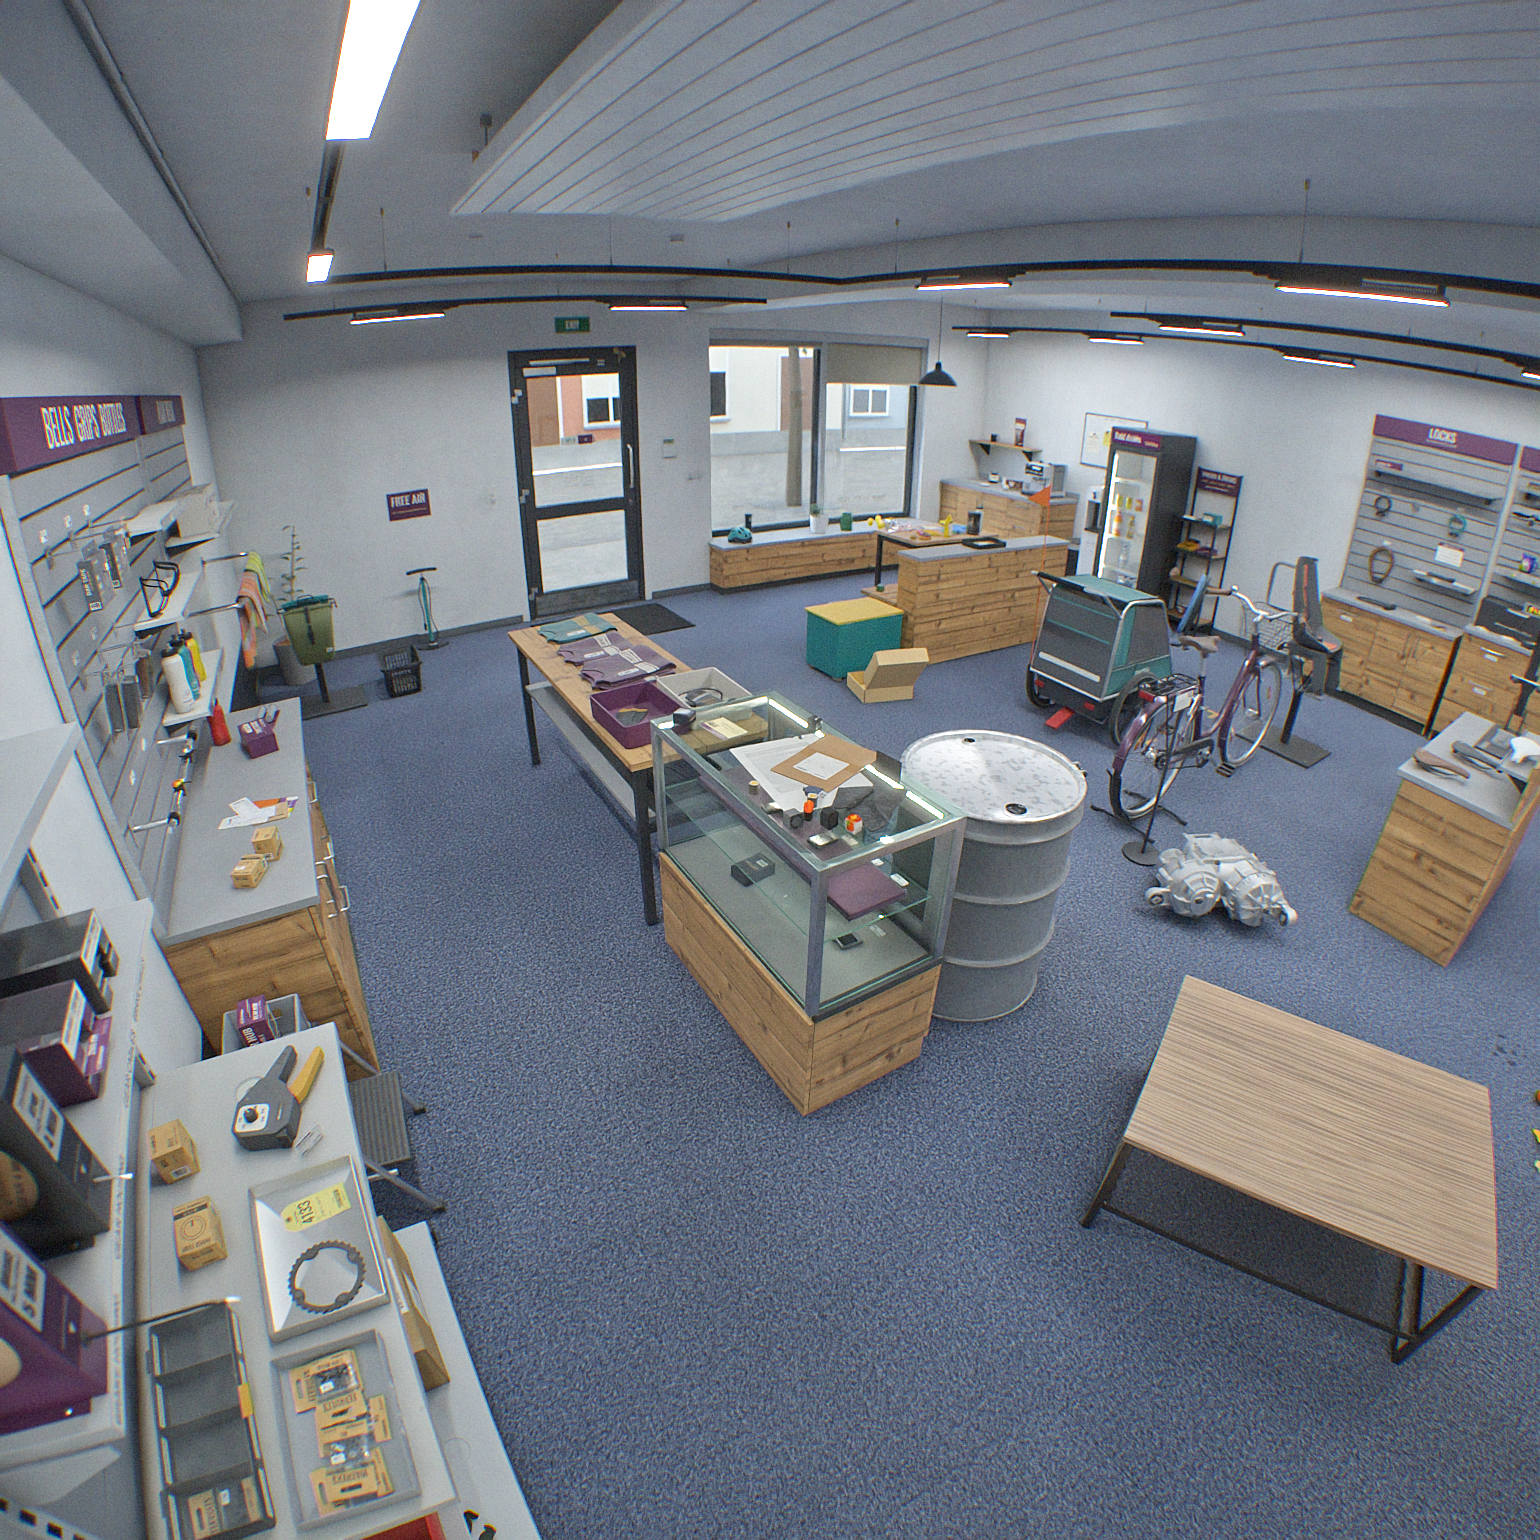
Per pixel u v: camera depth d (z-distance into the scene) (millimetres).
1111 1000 2785
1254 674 4019
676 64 1016
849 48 947
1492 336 3498
